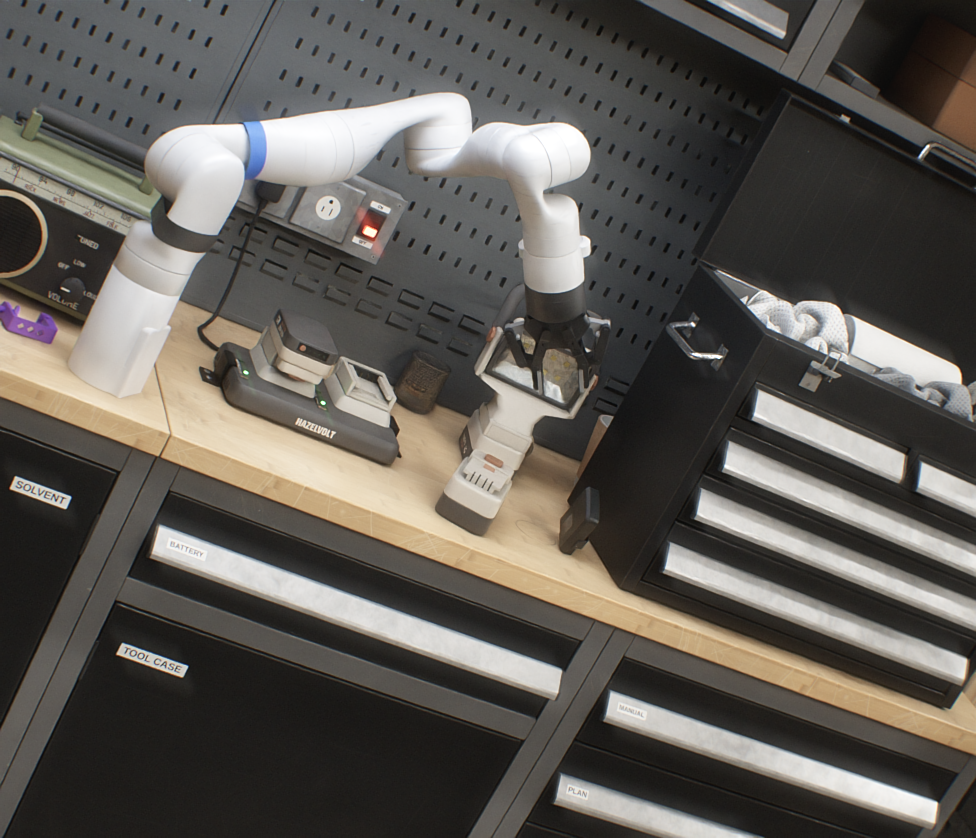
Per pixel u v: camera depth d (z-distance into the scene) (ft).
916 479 9.307
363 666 8.994
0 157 8.517
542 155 8.194
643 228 10.353
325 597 8.757
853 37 10.425
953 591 9.691
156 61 9.707
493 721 9.264
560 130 8.270
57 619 8.560
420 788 9.324
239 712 8.947
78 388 8.243
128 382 8.365
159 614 8.664
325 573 8.771
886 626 9.684
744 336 9.059
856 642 9.567
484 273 10.253
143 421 8.273
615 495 9.600
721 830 9.781
